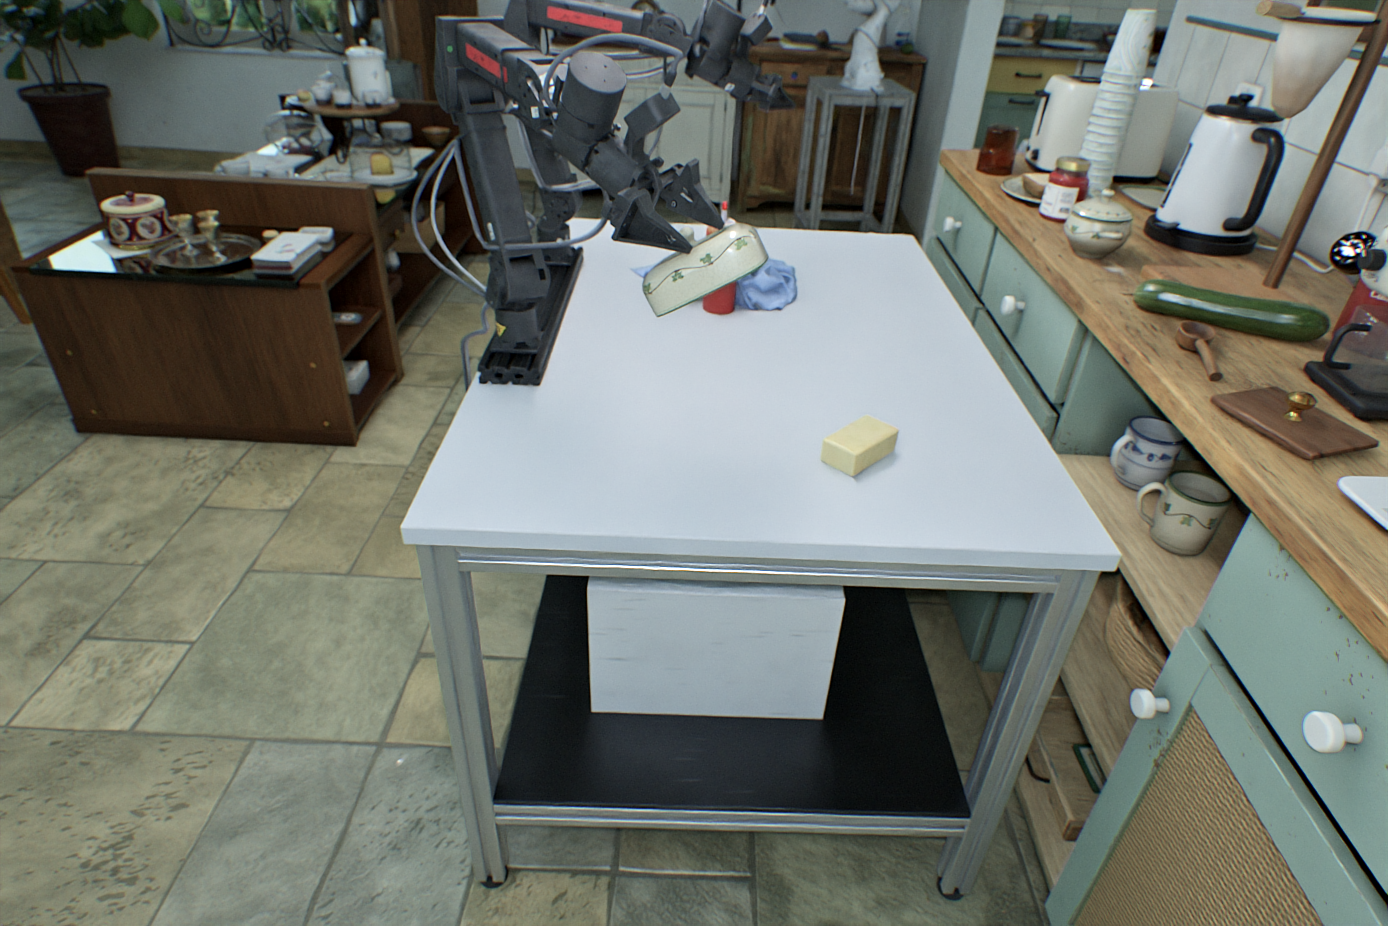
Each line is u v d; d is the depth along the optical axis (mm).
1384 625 676
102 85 4509
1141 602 1100
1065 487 1078
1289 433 885
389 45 3792
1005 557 967
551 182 1493
